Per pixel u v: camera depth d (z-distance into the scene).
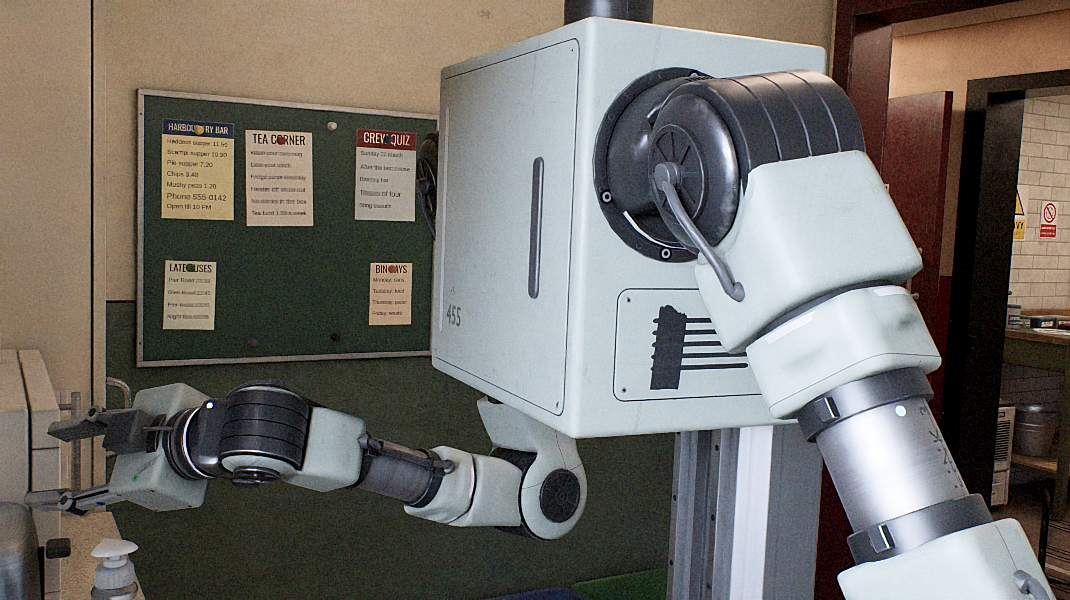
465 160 0.804
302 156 2.208
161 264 2.084
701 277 0.559
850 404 0.489
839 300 0.492
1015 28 4.123
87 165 1.500
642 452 2.772
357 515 2.371
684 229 0.532
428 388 2.429
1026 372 5.380
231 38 2.120
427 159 0.943
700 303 0.660
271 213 2.186
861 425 0.489
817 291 0.493
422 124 2.341
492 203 0.751
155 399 0.868
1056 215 5.368
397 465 0.883
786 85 0.541
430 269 2.388
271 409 0.800
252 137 2.150
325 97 2.233
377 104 2.294
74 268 1.505
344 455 0.838
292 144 2.194
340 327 2.291
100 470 1.554
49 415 1.066
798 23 2.898
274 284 2.206
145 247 2.066
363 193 2.286
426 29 2.335
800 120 0.528
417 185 0.954
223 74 2.119
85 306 1.518
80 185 1.498
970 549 0.445
